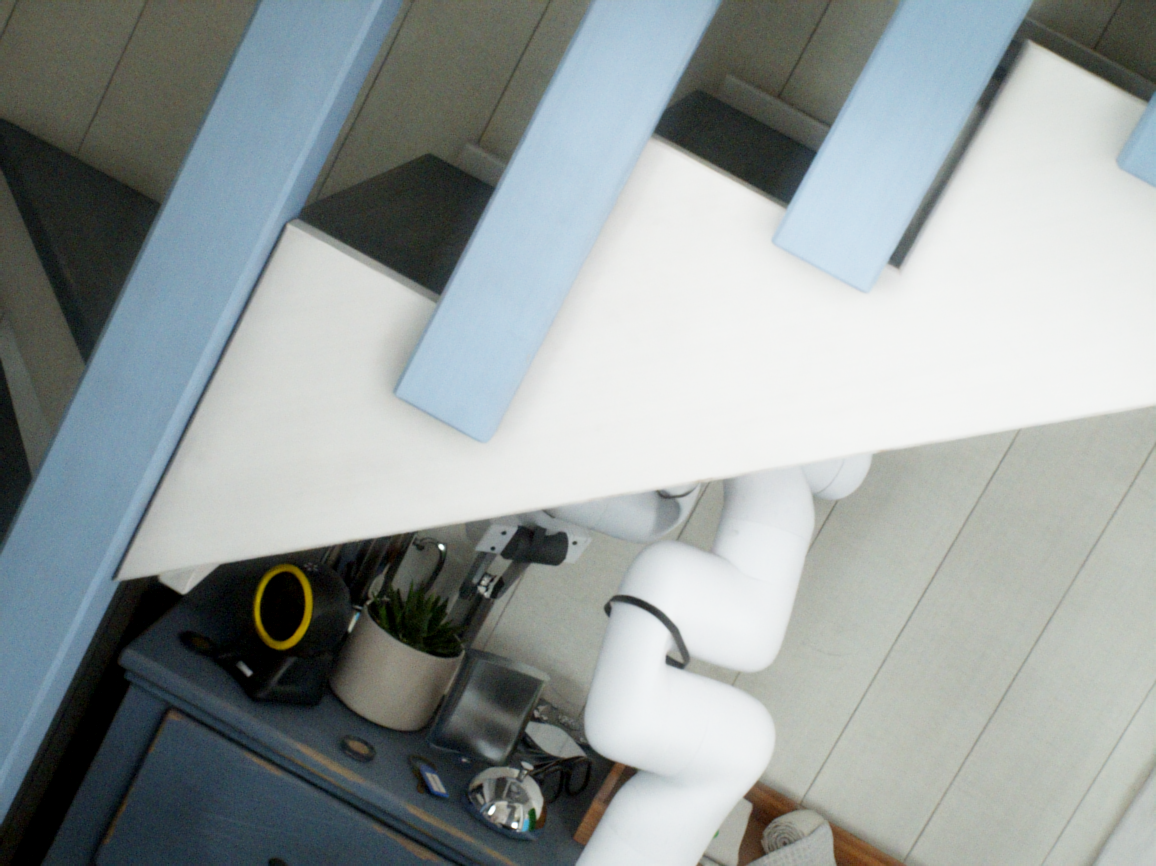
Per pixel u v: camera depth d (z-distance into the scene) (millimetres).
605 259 1984
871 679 2837
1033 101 1906
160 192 2855
